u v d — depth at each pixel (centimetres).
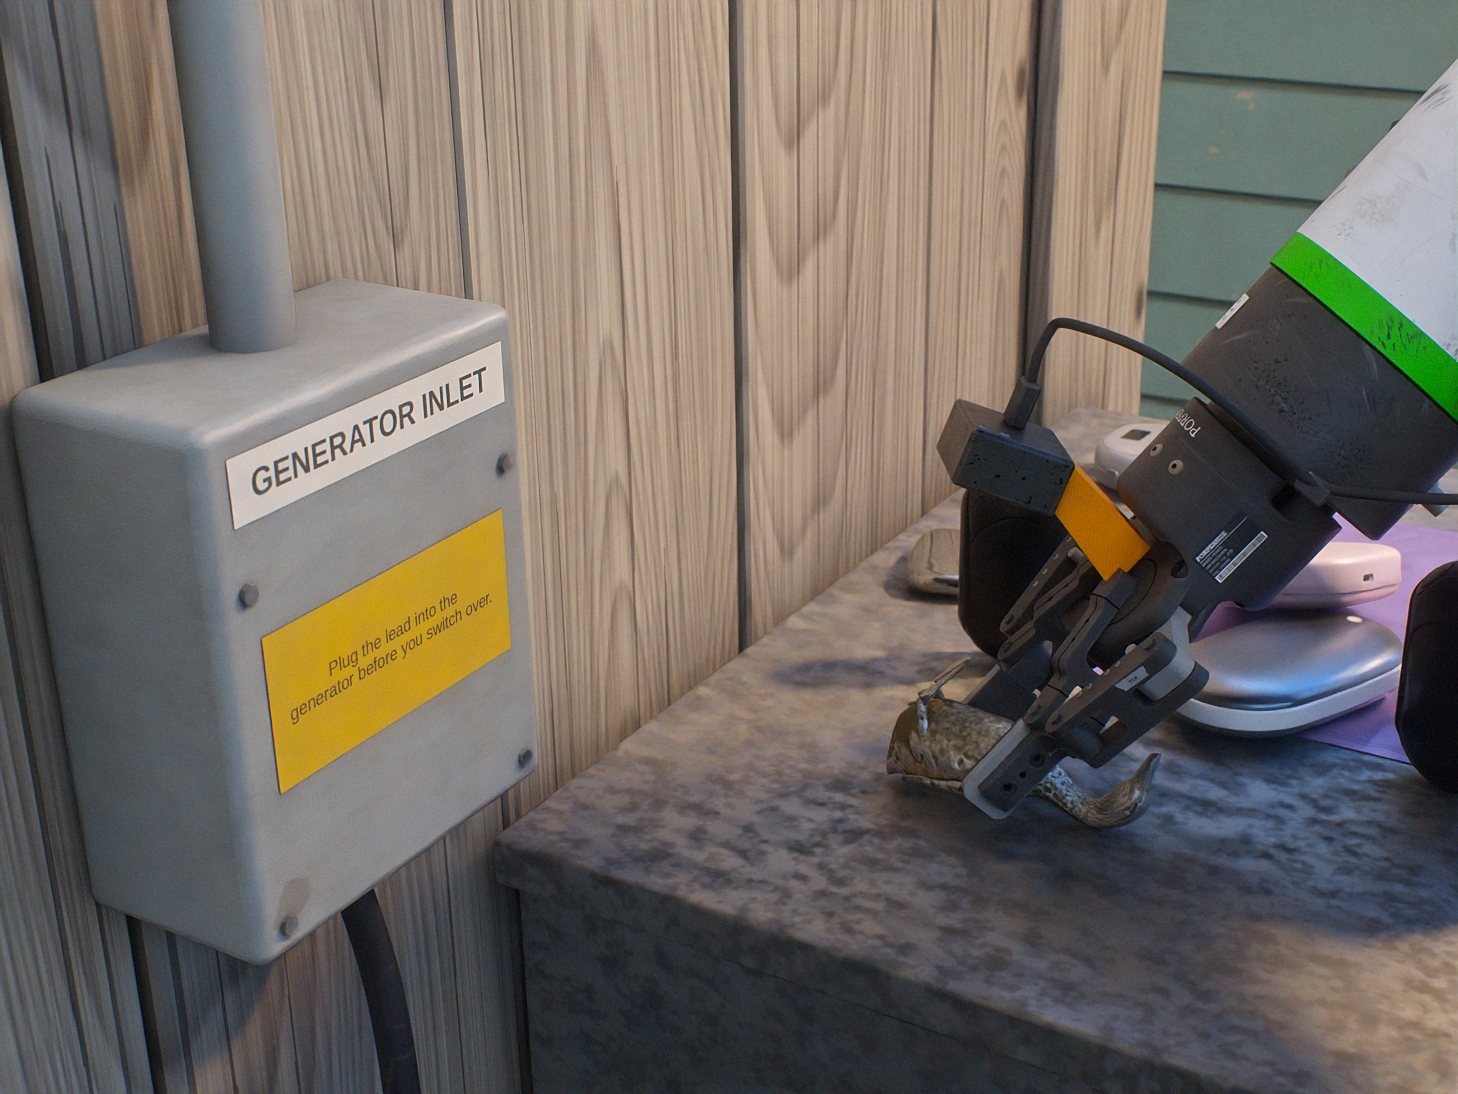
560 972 82.8
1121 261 126.9
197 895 59.9
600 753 88.4
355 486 58.8
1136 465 77.5
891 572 102.7
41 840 61.4
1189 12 245.7
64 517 56.9
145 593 56.2
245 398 55.6
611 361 83.1
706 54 84.8
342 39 65.6
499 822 82.2
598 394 82.8
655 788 83.2
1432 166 71.2
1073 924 73.7
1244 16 242.5
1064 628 81.6
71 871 62.7
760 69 88.2
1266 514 74.2
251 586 55.6
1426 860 77.3
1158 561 77.1
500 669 66.9
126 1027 66.2
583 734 86.9
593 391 82.4
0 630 58.5
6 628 58.7
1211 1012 68.8
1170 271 258.4
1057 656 77.5
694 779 83.8
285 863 59.5
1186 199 254.3
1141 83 123.8
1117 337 72.1
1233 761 84.5
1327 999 69.4
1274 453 71.0
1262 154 247.0
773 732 87.4
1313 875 76.4
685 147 84.8
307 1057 74.4
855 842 79.1
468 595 64.5
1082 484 76.0
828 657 94.0
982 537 90.3
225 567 54.9
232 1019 70.4
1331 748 85.3
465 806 66.8
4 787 59.8
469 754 66.4
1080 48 114.4
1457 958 71.4
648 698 91.0
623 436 85.0
